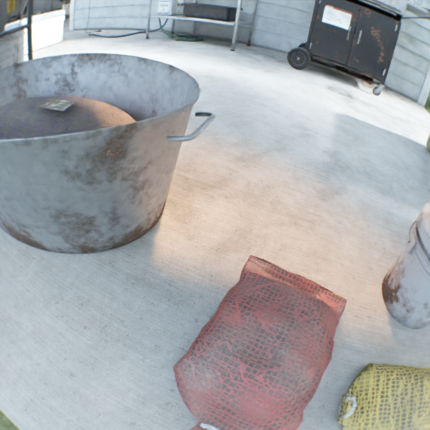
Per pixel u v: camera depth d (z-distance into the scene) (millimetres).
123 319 413
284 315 380
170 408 316
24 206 372
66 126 474
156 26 2696
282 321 364
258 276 459
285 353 324
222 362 319
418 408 252
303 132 1035
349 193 770
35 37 1878
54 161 316
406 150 1127
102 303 426
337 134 1084
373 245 619
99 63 641
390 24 1458
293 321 366
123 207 439
